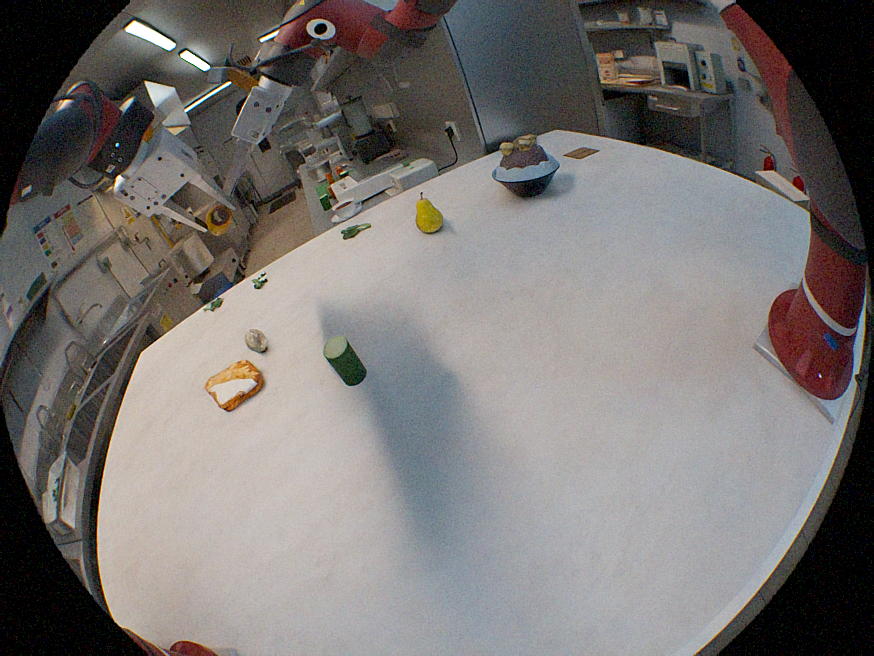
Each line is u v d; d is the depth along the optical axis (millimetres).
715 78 1476
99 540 393
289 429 511
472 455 389
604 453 333
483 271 655
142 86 1722
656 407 346
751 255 439
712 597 163
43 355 1053
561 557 269
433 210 807
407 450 422
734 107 1681
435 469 390
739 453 257
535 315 525
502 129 1254
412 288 690
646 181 728
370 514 368
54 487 604
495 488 349
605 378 402
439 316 598
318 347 648
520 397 427
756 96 1368
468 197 947
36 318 1044
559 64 1163
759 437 254
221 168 6299
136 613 251
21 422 629
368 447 443
